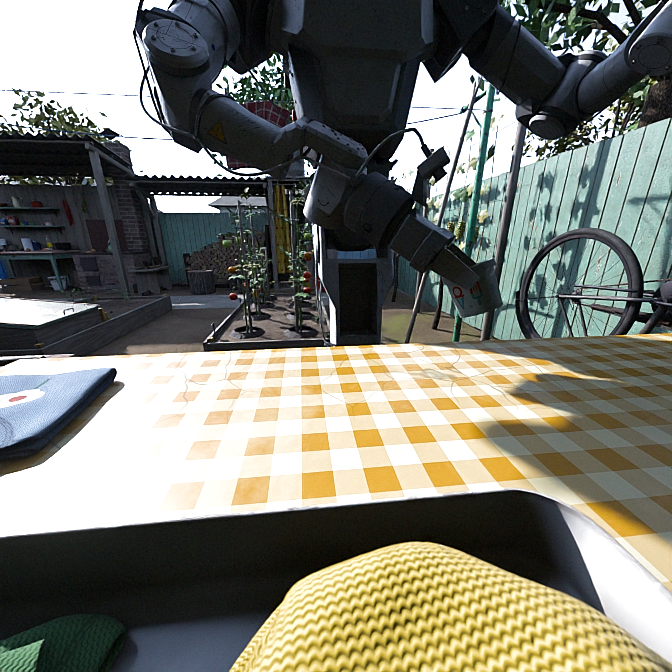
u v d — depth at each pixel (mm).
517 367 425
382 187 400
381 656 52
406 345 515
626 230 1653
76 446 265
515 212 2495
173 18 392
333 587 62
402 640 54
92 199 5745
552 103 594
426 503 152
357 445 265
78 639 124
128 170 5301
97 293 5428
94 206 5787
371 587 61
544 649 51
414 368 423
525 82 598
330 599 60
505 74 598
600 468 237
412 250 397
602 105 541
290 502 208
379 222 403
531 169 2307
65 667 117
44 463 245
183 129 425
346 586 62
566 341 532
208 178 5316
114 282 5620
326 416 309
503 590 60
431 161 374
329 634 54
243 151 422
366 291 670
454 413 313
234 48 509
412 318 2250
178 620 141
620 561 126
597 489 217
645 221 1561
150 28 371
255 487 220
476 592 59
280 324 2764
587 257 1882
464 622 56
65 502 209
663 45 371
